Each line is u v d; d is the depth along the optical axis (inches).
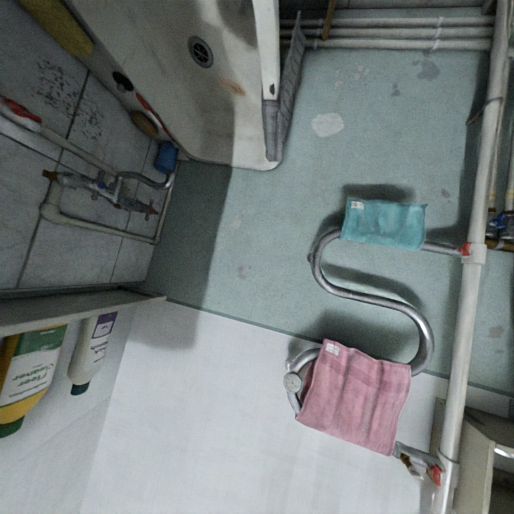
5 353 12.94
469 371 21.38
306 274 25.32
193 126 25.60
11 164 13.25
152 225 27.82
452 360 19.43
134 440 26.13
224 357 25.66
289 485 22.71
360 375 19.54
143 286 28.70
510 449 15.54
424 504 20.58
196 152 26.84
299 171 27.19
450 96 25.29
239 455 23.92
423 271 23.28
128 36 15.19
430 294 22.87
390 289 23.58
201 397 25.48
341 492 21.84
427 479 20.80
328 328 24.11
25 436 17.83
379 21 26.99
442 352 21.98
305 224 26.14
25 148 13.74
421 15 27.25
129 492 25.40
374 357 22.95
